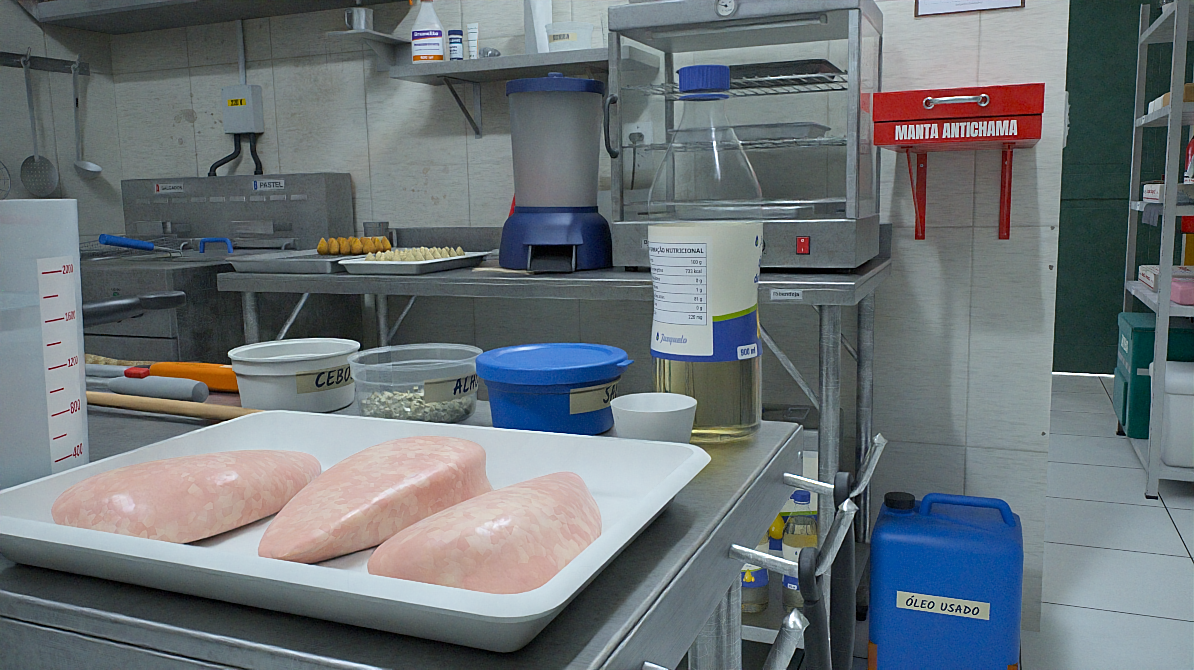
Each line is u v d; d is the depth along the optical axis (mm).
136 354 2221
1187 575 2540
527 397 643
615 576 419
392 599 339
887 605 1946
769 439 642
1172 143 2986
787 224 1854
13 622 418
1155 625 2260
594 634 365
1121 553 2700
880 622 1958
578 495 448
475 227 2629
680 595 422
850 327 2308
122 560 408
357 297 2800
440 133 2668
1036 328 2149
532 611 325
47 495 480
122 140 3132
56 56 2921
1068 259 5134
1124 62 4904
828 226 1824
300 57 2813
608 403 665
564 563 391
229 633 373
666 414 547
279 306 2496
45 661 412
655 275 635
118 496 453
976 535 1884
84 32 3007
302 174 2688
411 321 2796
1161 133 4878
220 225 2829
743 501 524
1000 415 2205
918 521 1966
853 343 2311
